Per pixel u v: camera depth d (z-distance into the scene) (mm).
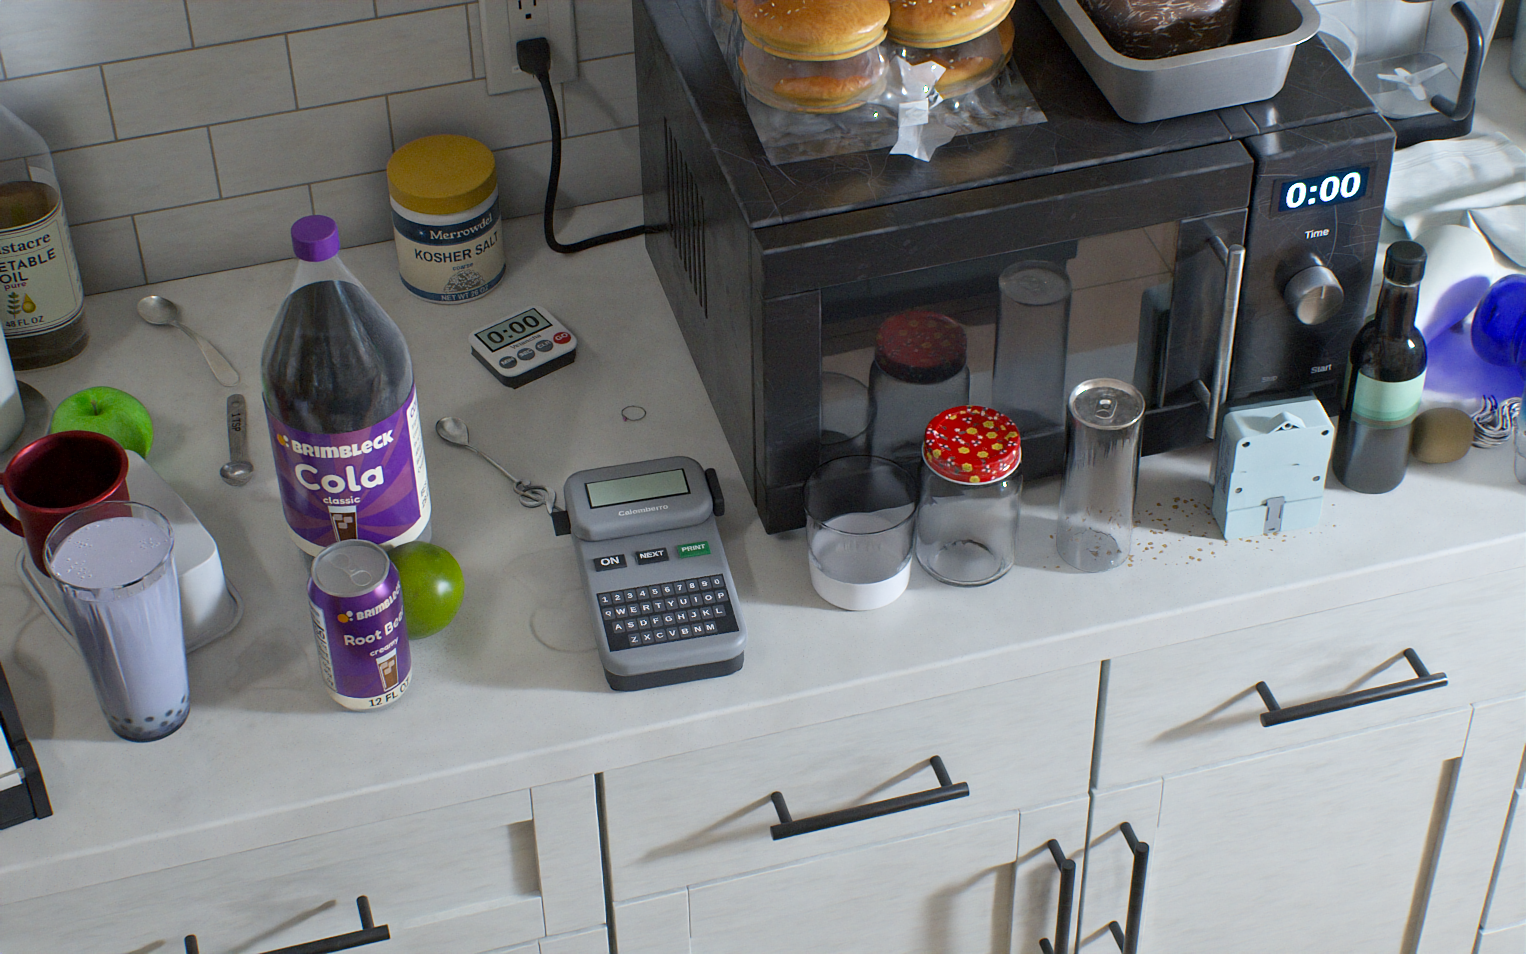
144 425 2139
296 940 2035
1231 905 2340
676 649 1960
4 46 2167
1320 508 2081
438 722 1961
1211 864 2293
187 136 2267
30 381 2259
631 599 1999
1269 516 2076
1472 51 2346
